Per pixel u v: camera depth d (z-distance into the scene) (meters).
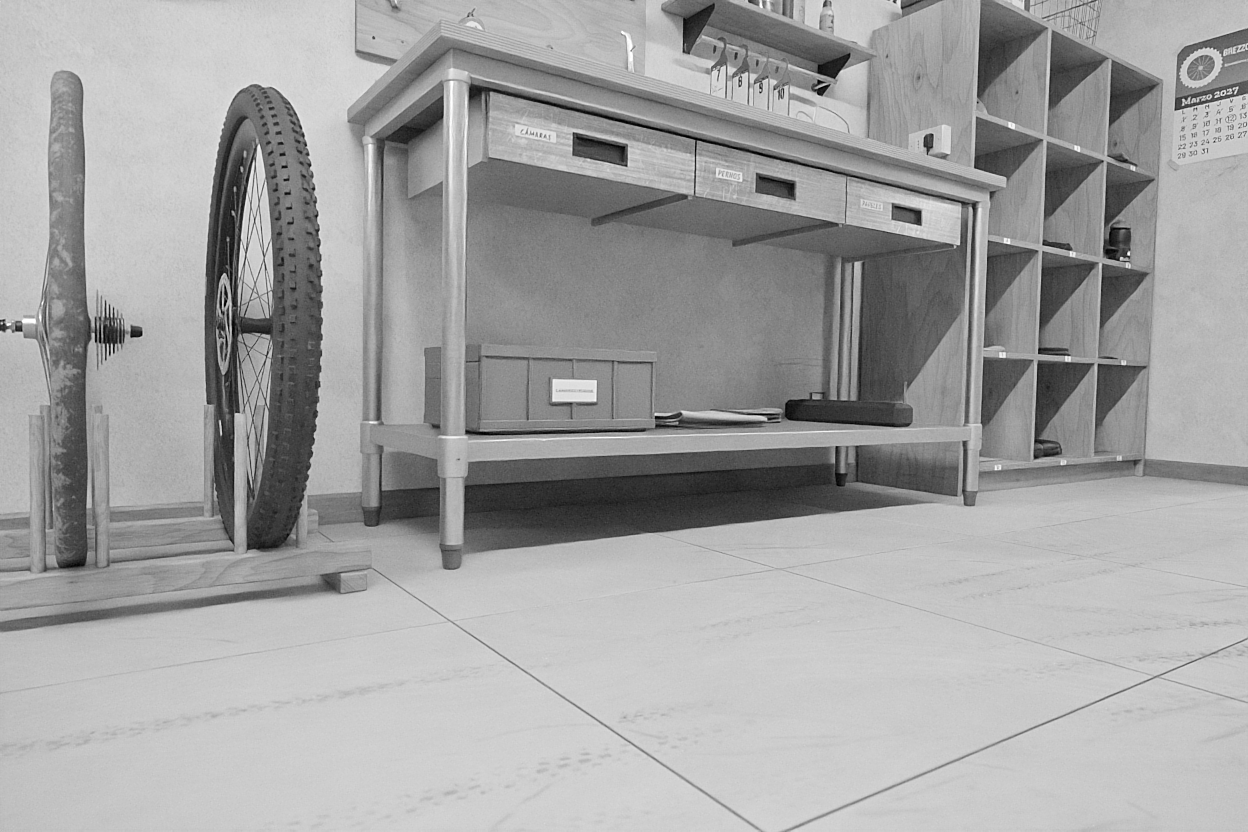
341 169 1.756
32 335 1.136
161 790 0.633
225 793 0.630
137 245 1.550
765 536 1.735
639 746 0.726
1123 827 0.608
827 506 2.181
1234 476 2.895
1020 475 2.667
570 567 1.412
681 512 2.030
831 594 1.266
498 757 0.700
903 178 1.995
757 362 2.476
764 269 2.474
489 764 0.687
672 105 1.589
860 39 2.667
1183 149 3.029
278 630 1.033
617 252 2.169
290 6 1.683
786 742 0.740
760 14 2.224
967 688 0.882
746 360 2.450
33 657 0.919
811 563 1.483
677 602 1.202
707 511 2.054
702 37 2.193
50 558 1.400
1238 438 2.894
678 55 2.252
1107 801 0.646
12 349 1.450
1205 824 0.615
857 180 1.945
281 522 1.131
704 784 0.660
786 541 1.685
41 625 1.034
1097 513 2.154
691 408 2.338
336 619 1.085
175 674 0.876
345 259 1.770
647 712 0.801
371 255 1.721
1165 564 1.536
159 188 1.566
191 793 0.629
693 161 1.661
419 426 1.743
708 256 2.347
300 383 1.018
